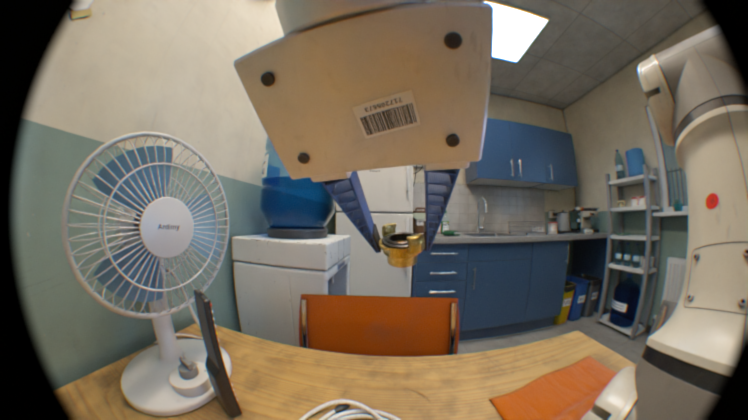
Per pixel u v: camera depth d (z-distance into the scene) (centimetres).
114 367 10.4
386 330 46.0
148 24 14.5
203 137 40.9
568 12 74.1
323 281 50.9
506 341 135.5
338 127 8.1
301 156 9.0
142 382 11.0
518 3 83.7
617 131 124.1
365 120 7.8
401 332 45.9
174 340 18.7
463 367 30.9
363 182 141.0
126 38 11.5
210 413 14.0
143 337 20.4
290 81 6.5
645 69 5.7
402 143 8.6
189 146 22.1
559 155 167.4
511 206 198.7
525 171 167.8
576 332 33.6
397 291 137.3
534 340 128.1
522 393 21.0
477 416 19.0
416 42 5.4
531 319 137.7
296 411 19.4
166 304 19.0
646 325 79.8
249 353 30.2
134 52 14.7
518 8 87.1
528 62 140.9
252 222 66.8
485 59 5.5
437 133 8.1
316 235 61.9
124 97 16.4
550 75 148.7
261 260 51.4
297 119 7.7
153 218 15.1
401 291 137.2
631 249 114.0
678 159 5.2
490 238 137.8
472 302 140.1
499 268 140.6
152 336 22.7
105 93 12.1
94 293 7.9
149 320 23.1
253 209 67.4
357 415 19.9
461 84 6.4
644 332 79.5
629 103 101.7
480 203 199.8
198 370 17.8
